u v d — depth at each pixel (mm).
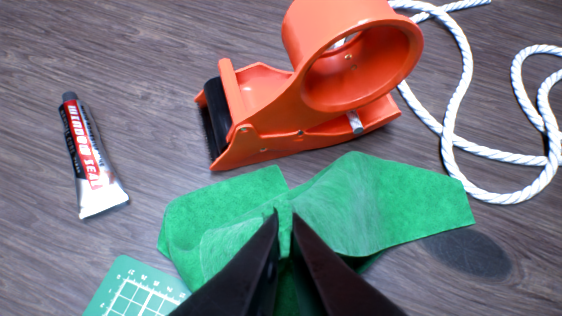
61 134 304
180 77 340
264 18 385
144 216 273
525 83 359
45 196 277
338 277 83
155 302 242
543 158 306
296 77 219
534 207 293
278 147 283
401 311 71
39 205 273
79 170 272
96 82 333
